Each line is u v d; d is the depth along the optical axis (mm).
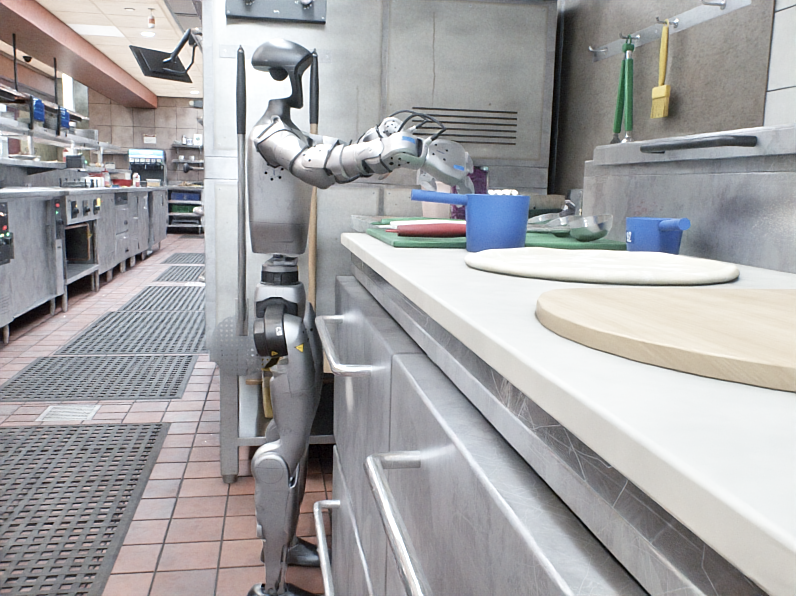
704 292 598
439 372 680
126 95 12588
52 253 5404
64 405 3367
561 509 394
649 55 2009
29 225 4903
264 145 1569
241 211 2331
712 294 585
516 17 2426
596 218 1203
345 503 1205
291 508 1731
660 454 257
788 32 1478
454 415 552
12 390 3574
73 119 8983
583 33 2432
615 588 317
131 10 7261
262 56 1676
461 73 2424
